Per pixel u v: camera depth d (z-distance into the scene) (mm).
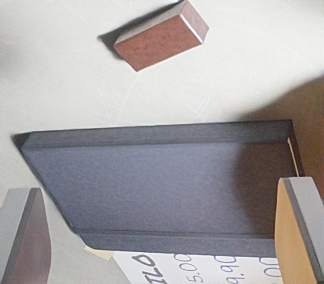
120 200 325
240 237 318
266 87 259
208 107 277
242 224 310
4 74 299
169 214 322
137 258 393
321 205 123
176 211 318
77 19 260
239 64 254
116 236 353
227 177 287
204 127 282
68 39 270
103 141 299
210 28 244
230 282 383
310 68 244
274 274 362
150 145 286
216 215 311
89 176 317
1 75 301
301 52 240
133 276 412
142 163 297
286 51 242
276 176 276
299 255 116
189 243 337
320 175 289
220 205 304
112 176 311
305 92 254
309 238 114
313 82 249
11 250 114
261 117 272
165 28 236
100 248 369
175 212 319
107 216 340
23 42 279
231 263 366
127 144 291
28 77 296
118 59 271
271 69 251
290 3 225
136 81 278
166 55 246
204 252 340
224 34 244
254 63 251
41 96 304
